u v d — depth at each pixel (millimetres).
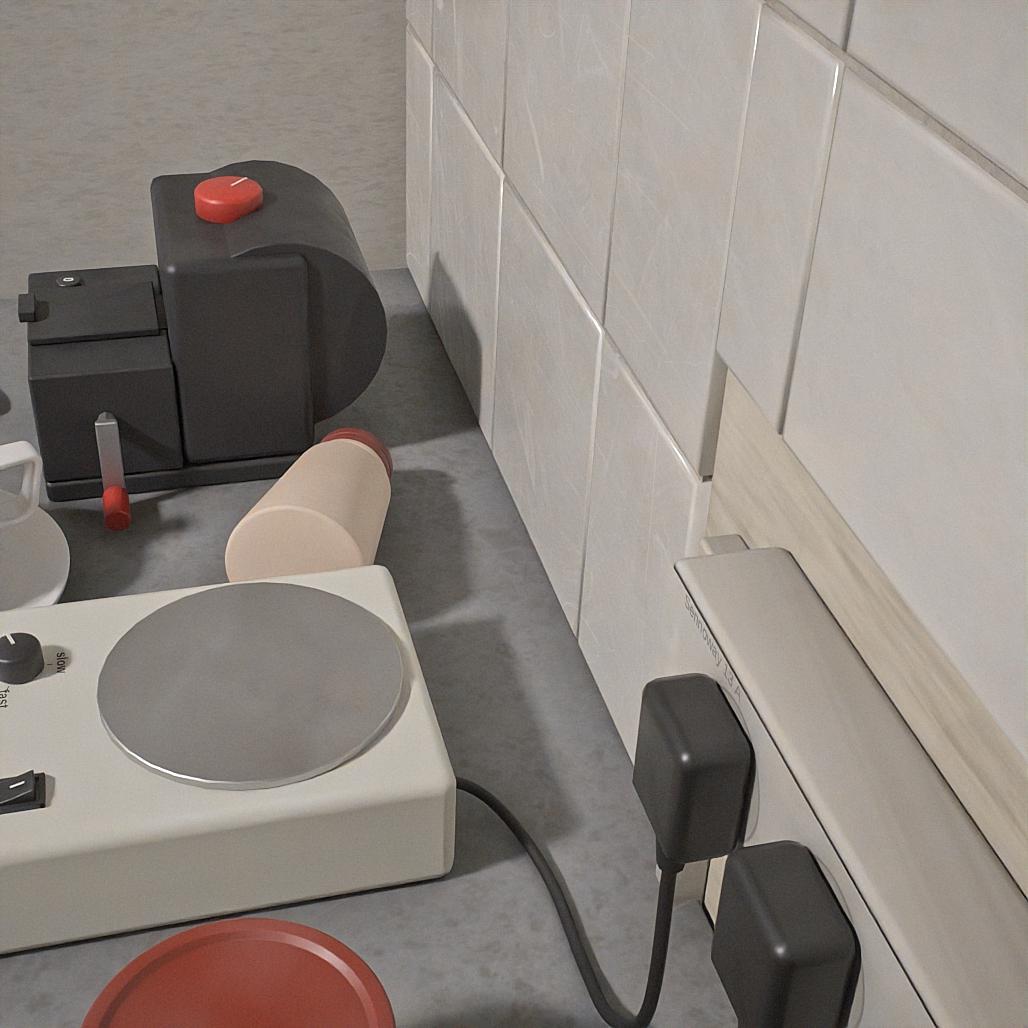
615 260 542
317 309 710
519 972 513
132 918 514
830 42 369
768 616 406
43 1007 495
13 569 666
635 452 545
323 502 632
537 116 621
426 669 638
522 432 706
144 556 696
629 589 570
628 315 535
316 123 909
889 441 358
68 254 917
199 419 722
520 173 657
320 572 611
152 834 496
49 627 575
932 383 335
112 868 498
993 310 309
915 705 372
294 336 709
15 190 887
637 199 512
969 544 328
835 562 406
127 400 706
